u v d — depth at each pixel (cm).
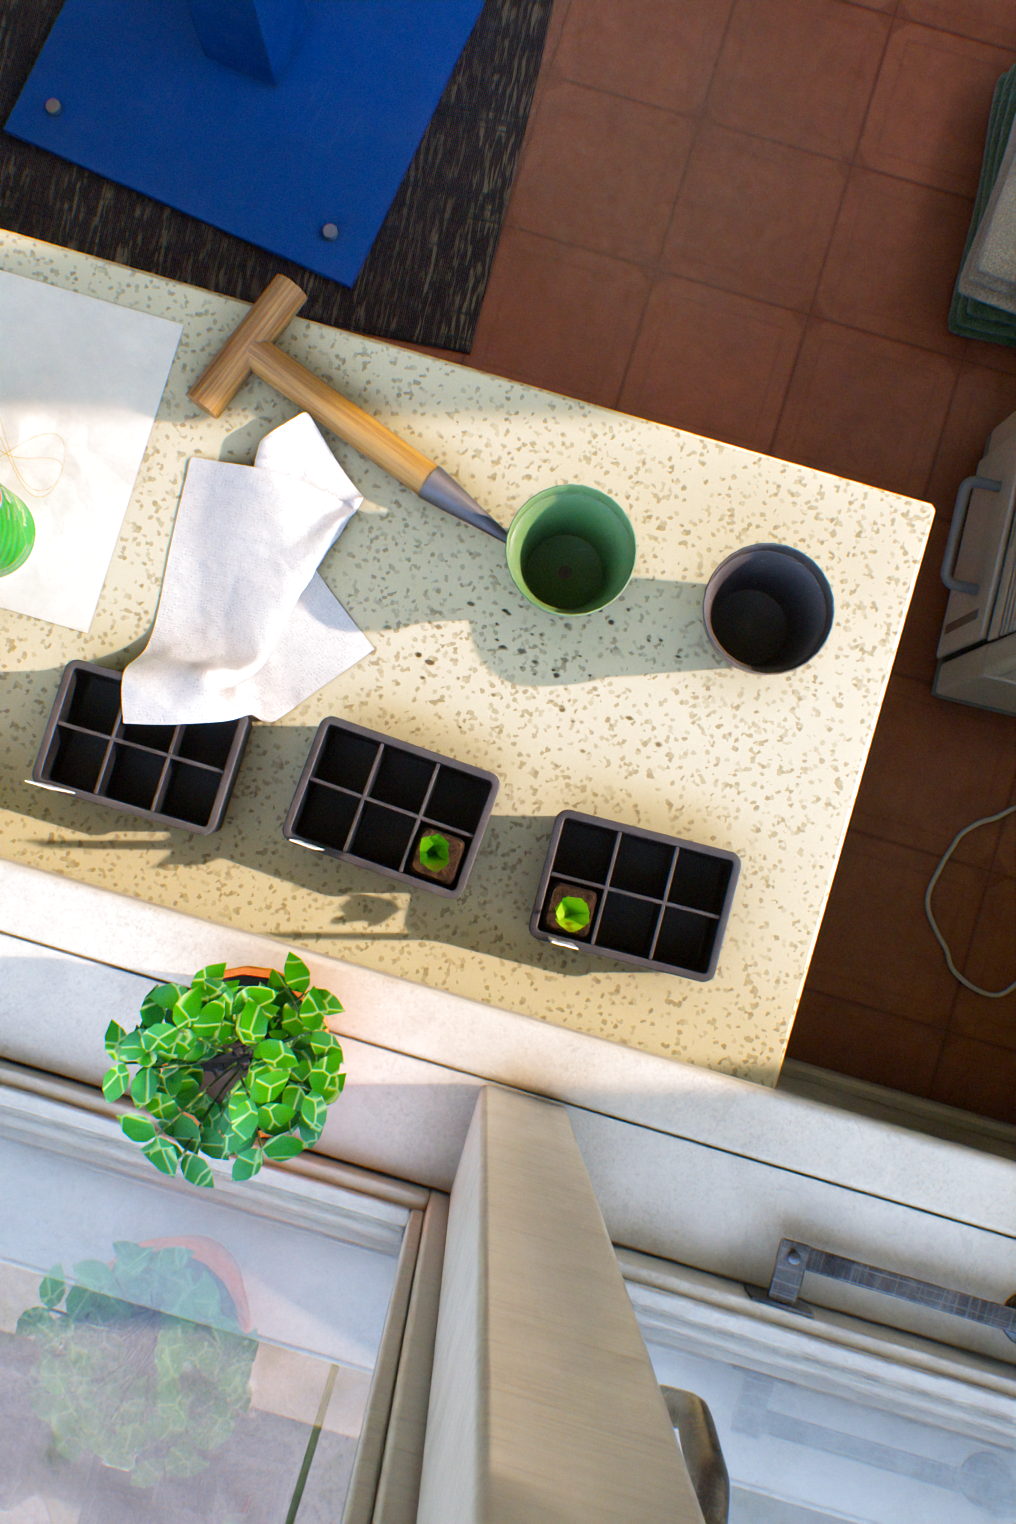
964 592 171.7
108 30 190.3
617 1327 49.9
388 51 190.4
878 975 185.4
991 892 186.1
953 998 185.3
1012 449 170.9
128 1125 81.7
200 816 109.7
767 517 111.8
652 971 109.6
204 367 112.2
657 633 111.2
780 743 110.7
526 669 111.0
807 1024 184.9
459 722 110.7
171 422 111.9
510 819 110.3
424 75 190.2
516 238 190.9
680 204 191.3
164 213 190.1
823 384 190.0
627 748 110.6
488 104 191.4
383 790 109.9
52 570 111.1
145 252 189.8
